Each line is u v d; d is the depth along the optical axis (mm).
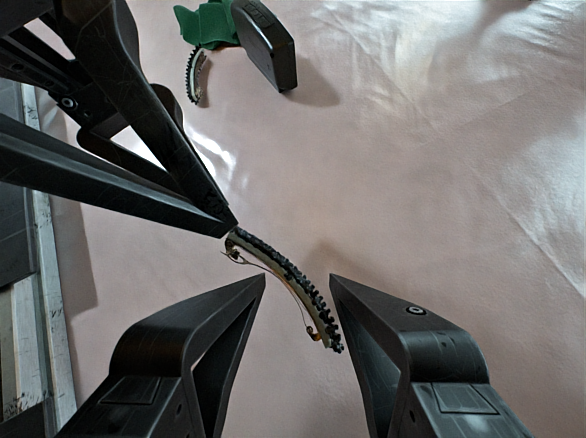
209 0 328
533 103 241
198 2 350
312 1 324
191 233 236
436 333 52
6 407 167
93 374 205
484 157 229
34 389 178
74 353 212
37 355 189
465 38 276
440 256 205
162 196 60
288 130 262
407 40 285
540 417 165
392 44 285
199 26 312
